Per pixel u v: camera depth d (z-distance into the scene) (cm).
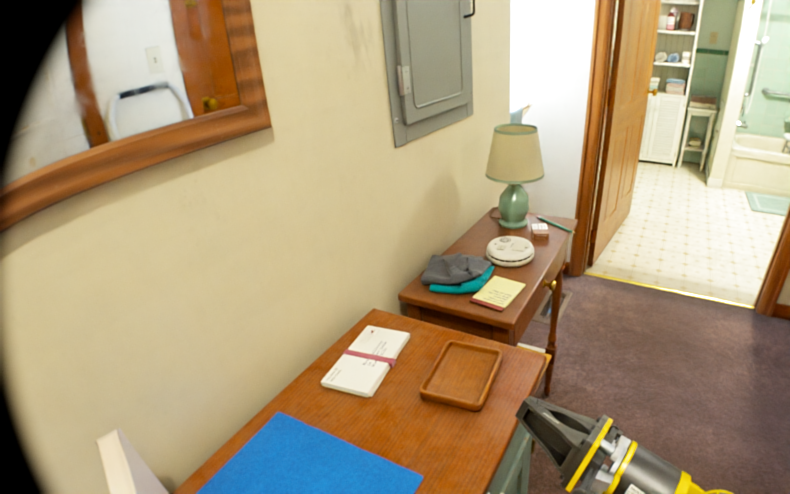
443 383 72.6
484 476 58.0
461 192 128.0
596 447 32.2
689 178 411.0
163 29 43.1
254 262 65.2
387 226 96.4
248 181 61.0
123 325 47.9
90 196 41.7
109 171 41.5
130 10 38.8
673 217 330.2
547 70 206.5
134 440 51.2
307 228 74.2
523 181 119.2
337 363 76.5
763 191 376.3
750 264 266.2
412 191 103.0
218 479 56.5
